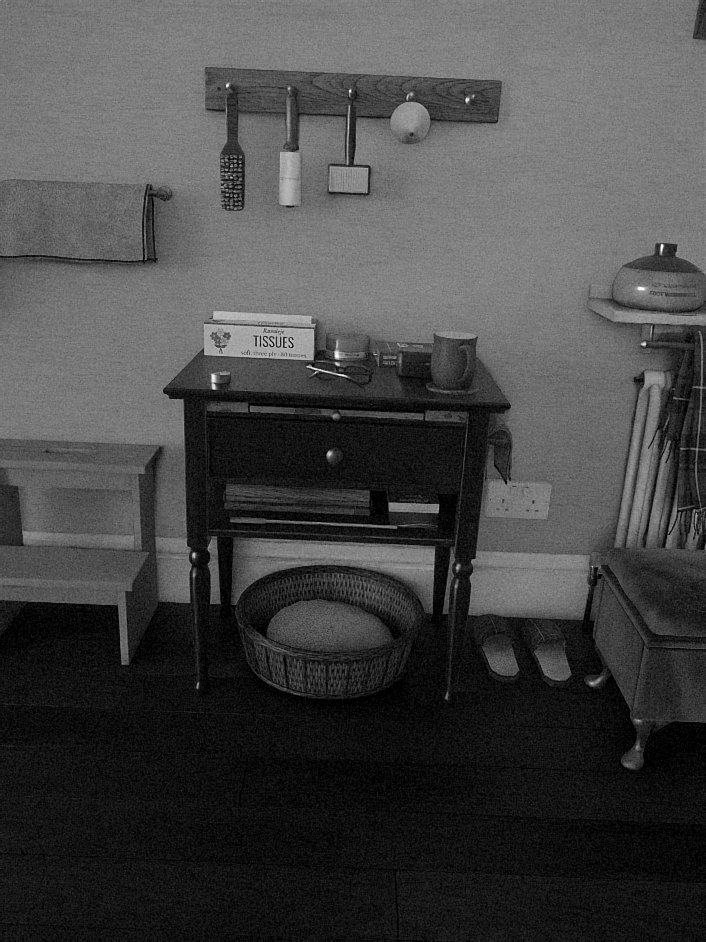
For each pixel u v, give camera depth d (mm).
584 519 2018
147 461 1817
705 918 1233
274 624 1847
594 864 1323
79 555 1834
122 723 1612
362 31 1673
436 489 1556
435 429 1512
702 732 1665
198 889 1243
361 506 1700
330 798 1440
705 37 1670
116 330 1879
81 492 2010
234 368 1639
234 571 2051
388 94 1694
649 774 1536
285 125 1684
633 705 1524
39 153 1756
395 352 1702
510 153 1746
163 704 1676
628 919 1225
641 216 1785
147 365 1905
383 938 1176
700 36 1669
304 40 1680
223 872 1276
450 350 1493
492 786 1487
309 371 1642
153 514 1968
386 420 1513
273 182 1770
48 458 1806
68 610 2020
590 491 1994
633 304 1680
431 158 1751
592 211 1783
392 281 1836
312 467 1542
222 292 1848
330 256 1820
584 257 1814
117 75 1705
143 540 1881
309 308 1858
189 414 1508
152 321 1871
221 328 1715
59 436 1963
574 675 1843
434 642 1951
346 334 1808
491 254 1815
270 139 1742
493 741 1609
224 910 1209
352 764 1527
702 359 1618
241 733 1599
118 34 1680
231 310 1861
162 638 1916
